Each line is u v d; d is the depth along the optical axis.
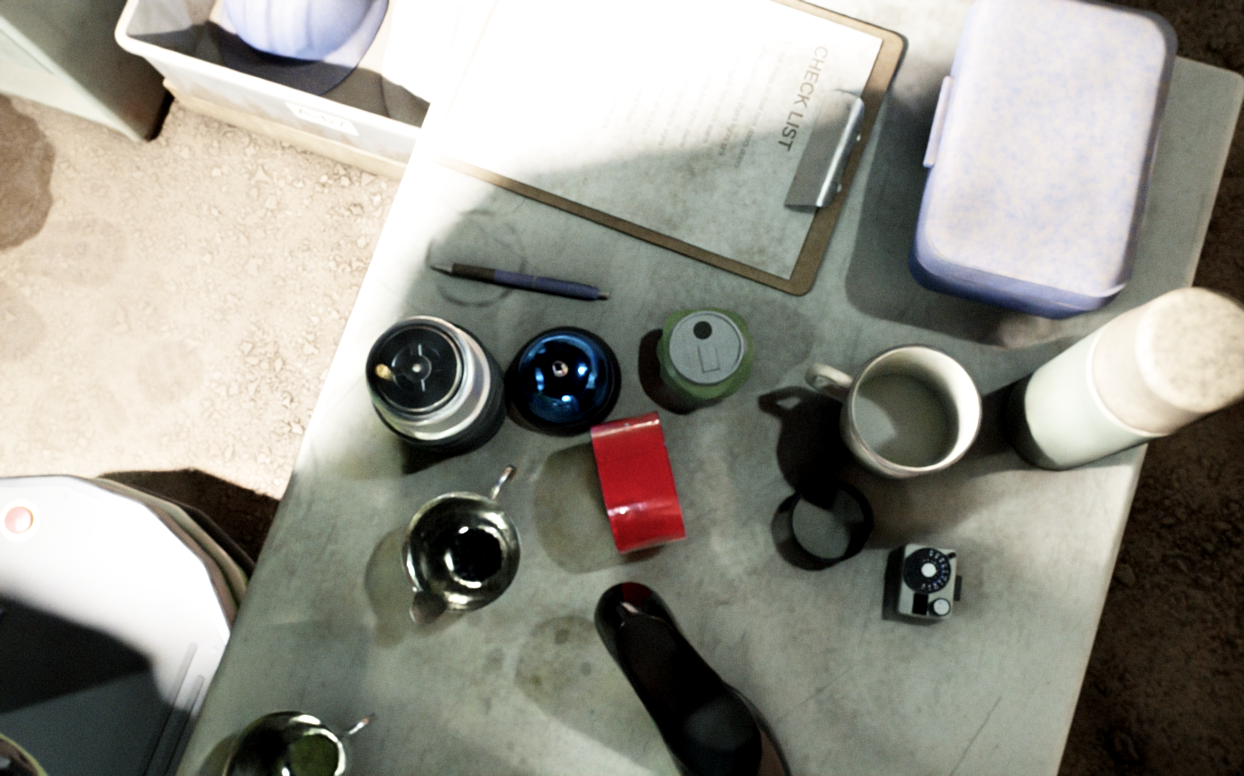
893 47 0.943
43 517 1.402
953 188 0.827
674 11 0.954
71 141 1.761
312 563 0.896
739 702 0.818
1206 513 1.435
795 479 0.892
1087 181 0.823
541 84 0.949
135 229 1.733
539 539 0.892
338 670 0.882
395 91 1.633
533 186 0.935
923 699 0.861
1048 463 0.855
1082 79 0.836
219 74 1.487
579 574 0.886
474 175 0.939
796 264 0.916
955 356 0.902
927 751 0.855
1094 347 0.705
